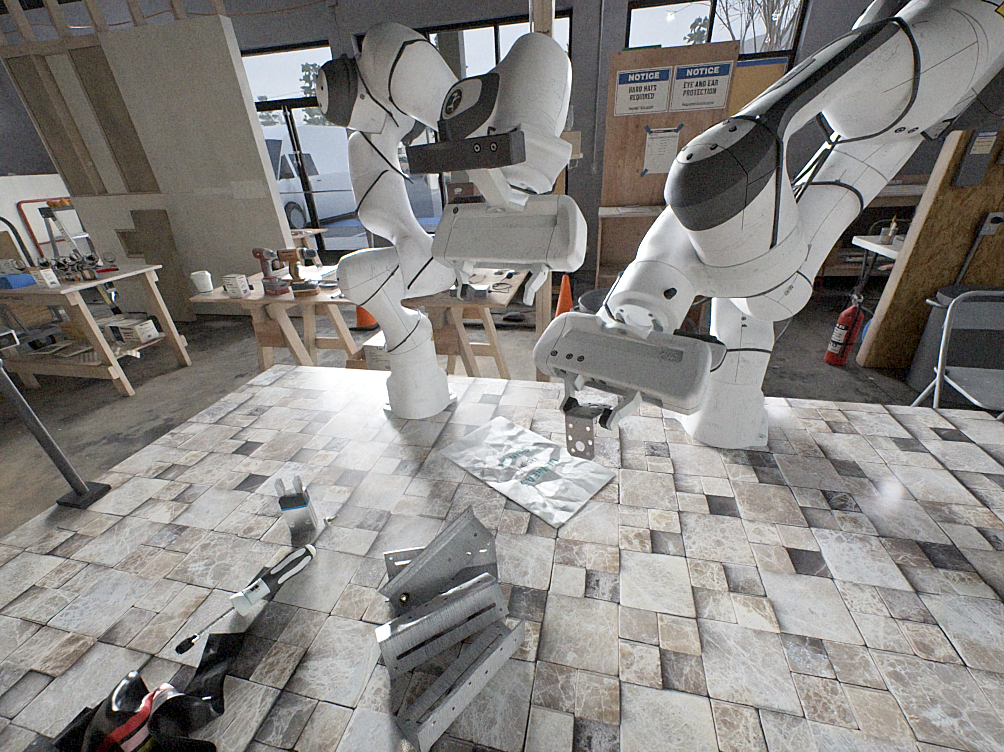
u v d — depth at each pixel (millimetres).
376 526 726
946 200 2363
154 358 3681
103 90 3737
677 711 467
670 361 433
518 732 457
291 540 708
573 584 610
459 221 540
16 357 3133
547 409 1029
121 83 3654
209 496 814
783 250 414
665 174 3089
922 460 803
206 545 708
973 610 548
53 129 4023
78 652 559
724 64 2721
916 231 2488
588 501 753
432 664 523
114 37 3481
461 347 2266
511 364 3220
